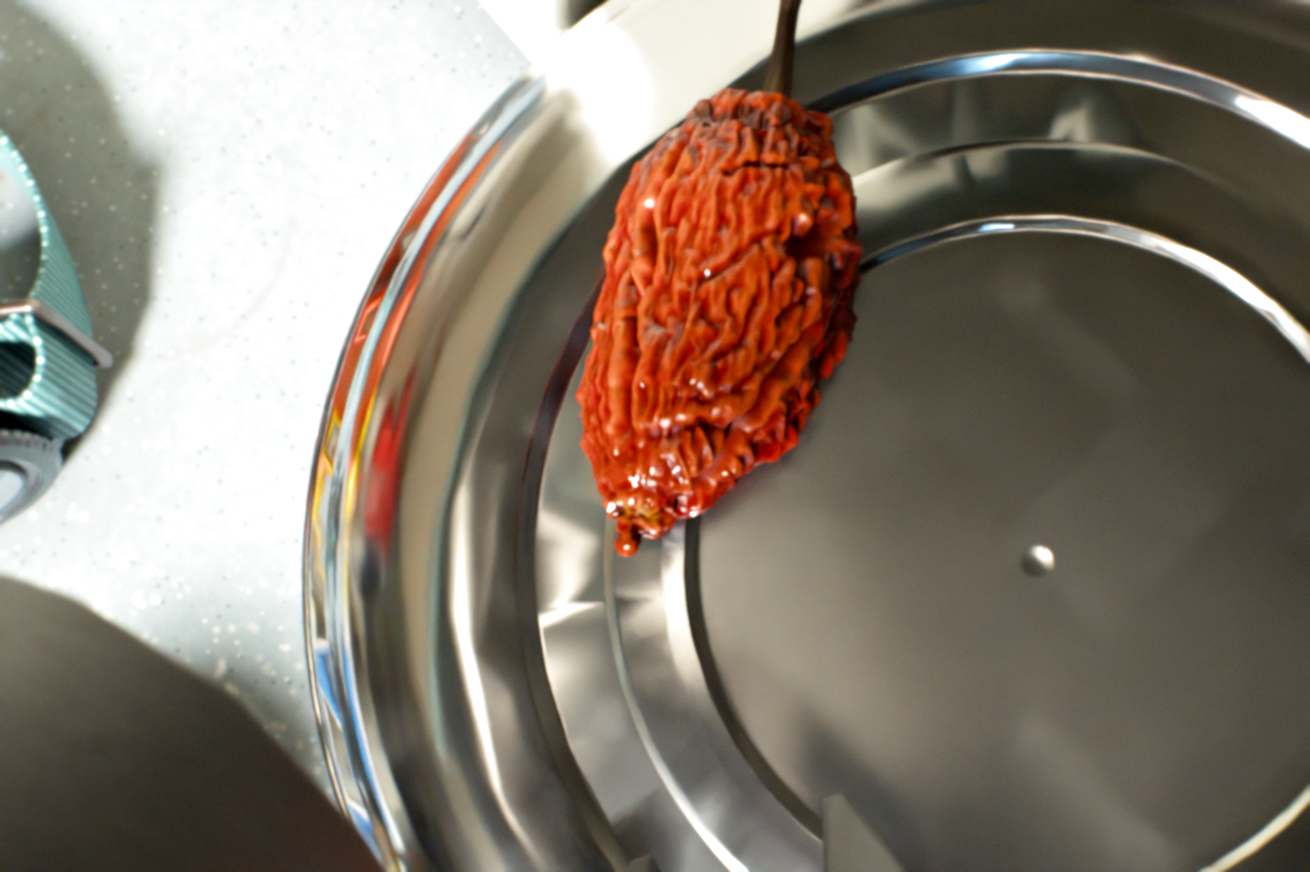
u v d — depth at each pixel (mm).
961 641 253
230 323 388
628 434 232
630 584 254
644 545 255
